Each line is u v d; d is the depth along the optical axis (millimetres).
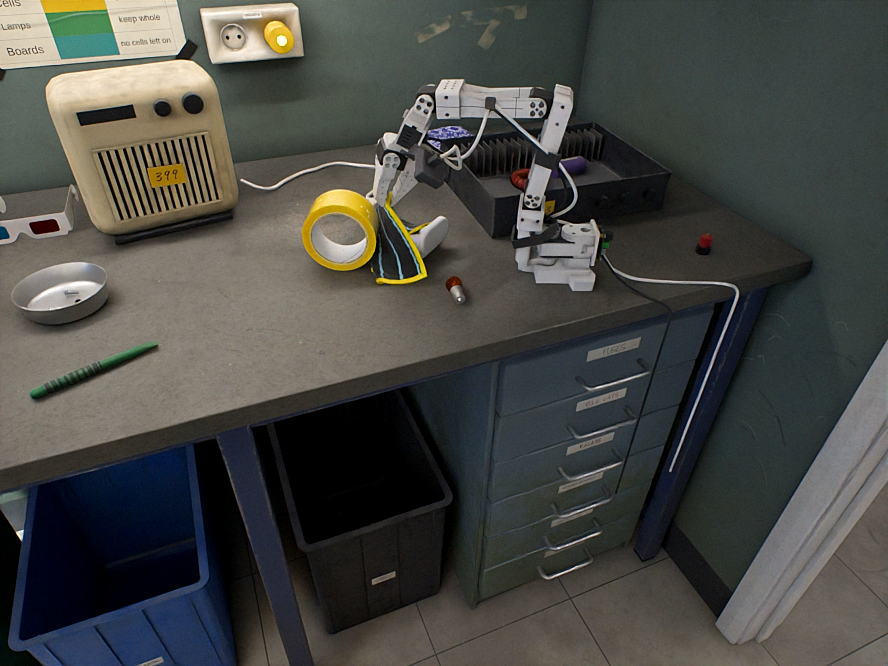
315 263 899
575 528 1294
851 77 818
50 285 832
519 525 1194
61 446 620
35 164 1054
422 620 1343
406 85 1222
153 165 882
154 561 1441
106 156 841
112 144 841
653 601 1385
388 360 731
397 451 1485
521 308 818
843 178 860
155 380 698
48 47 964
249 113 1139
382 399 1469
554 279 860
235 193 977
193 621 1085
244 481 779
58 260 895
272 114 1156
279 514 1551
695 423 1161
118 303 814
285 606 981
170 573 1418
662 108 1155
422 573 1300
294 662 1098
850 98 825
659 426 1177
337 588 1204
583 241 828
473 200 1004
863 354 892
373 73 1183
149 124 851
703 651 1300
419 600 1370
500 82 1296
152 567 1429
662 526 1374
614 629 1334
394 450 1515
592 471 1112
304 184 1108
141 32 1000
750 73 960
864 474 965
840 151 855
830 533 1073
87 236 951
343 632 1320
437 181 733
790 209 950
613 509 1310
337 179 1127
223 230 972
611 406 1071
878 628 1344
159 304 813
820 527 1040
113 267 883
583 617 1354
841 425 937
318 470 1525
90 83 813
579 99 1390
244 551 1468
